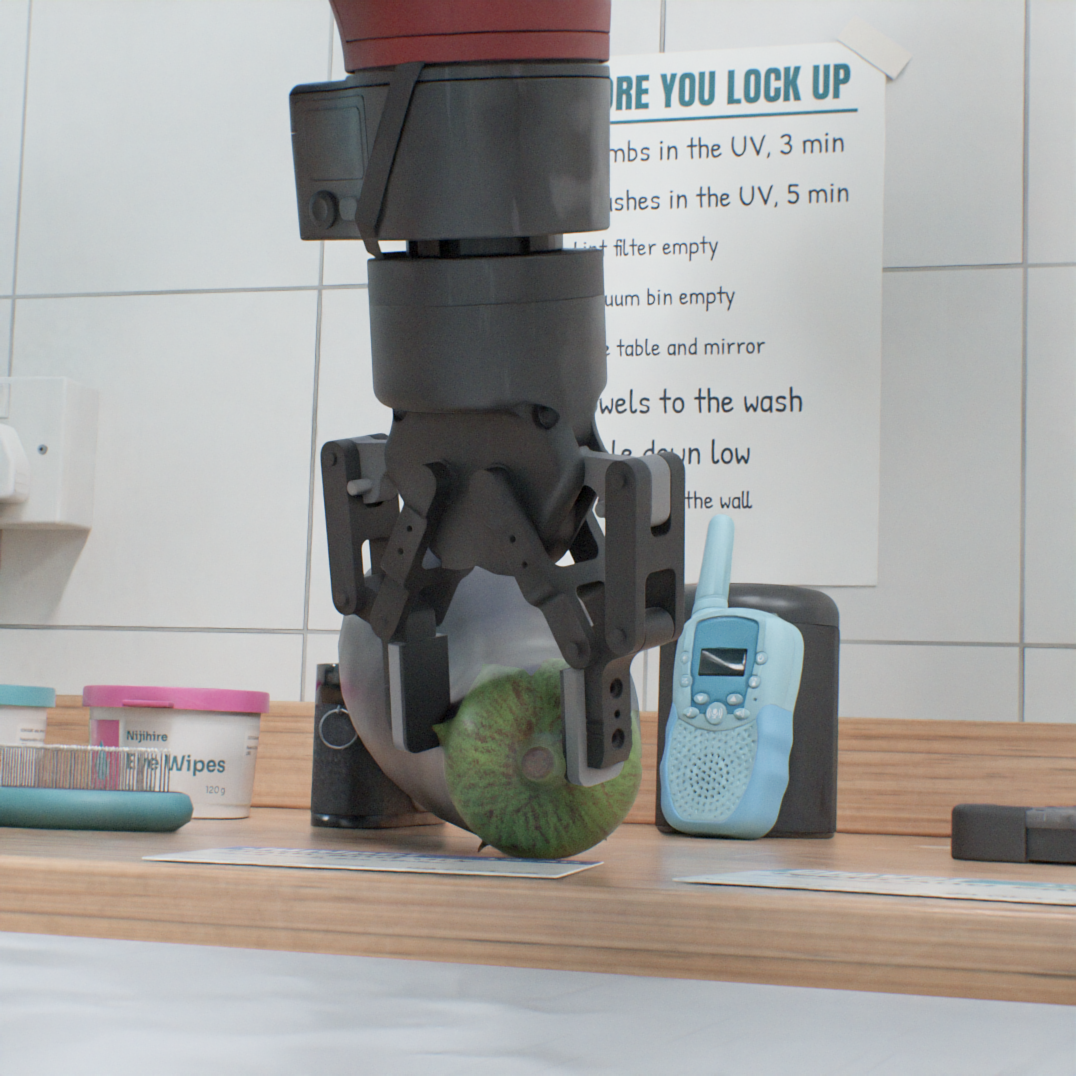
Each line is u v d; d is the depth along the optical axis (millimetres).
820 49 1259
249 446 1338
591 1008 492
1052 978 583
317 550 1318
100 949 591
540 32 683
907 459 1222
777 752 1024
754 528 1241
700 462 1254
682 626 709
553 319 700
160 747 1052
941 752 1181
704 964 610
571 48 690
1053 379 1203
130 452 1361
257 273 1349
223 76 1370
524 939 626
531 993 519
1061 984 582
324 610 1313
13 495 1309
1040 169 1218
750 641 1037
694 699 1045
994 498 1206
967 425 1214
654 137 1282
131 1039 415
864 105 1248
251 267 1351
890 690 1211
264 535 1329
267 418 1337
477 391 698
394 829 1010
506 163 685
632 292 1276
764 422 1245
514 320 695
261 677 1320
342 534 773
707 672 1046
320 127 728
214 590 1335
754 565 1238
